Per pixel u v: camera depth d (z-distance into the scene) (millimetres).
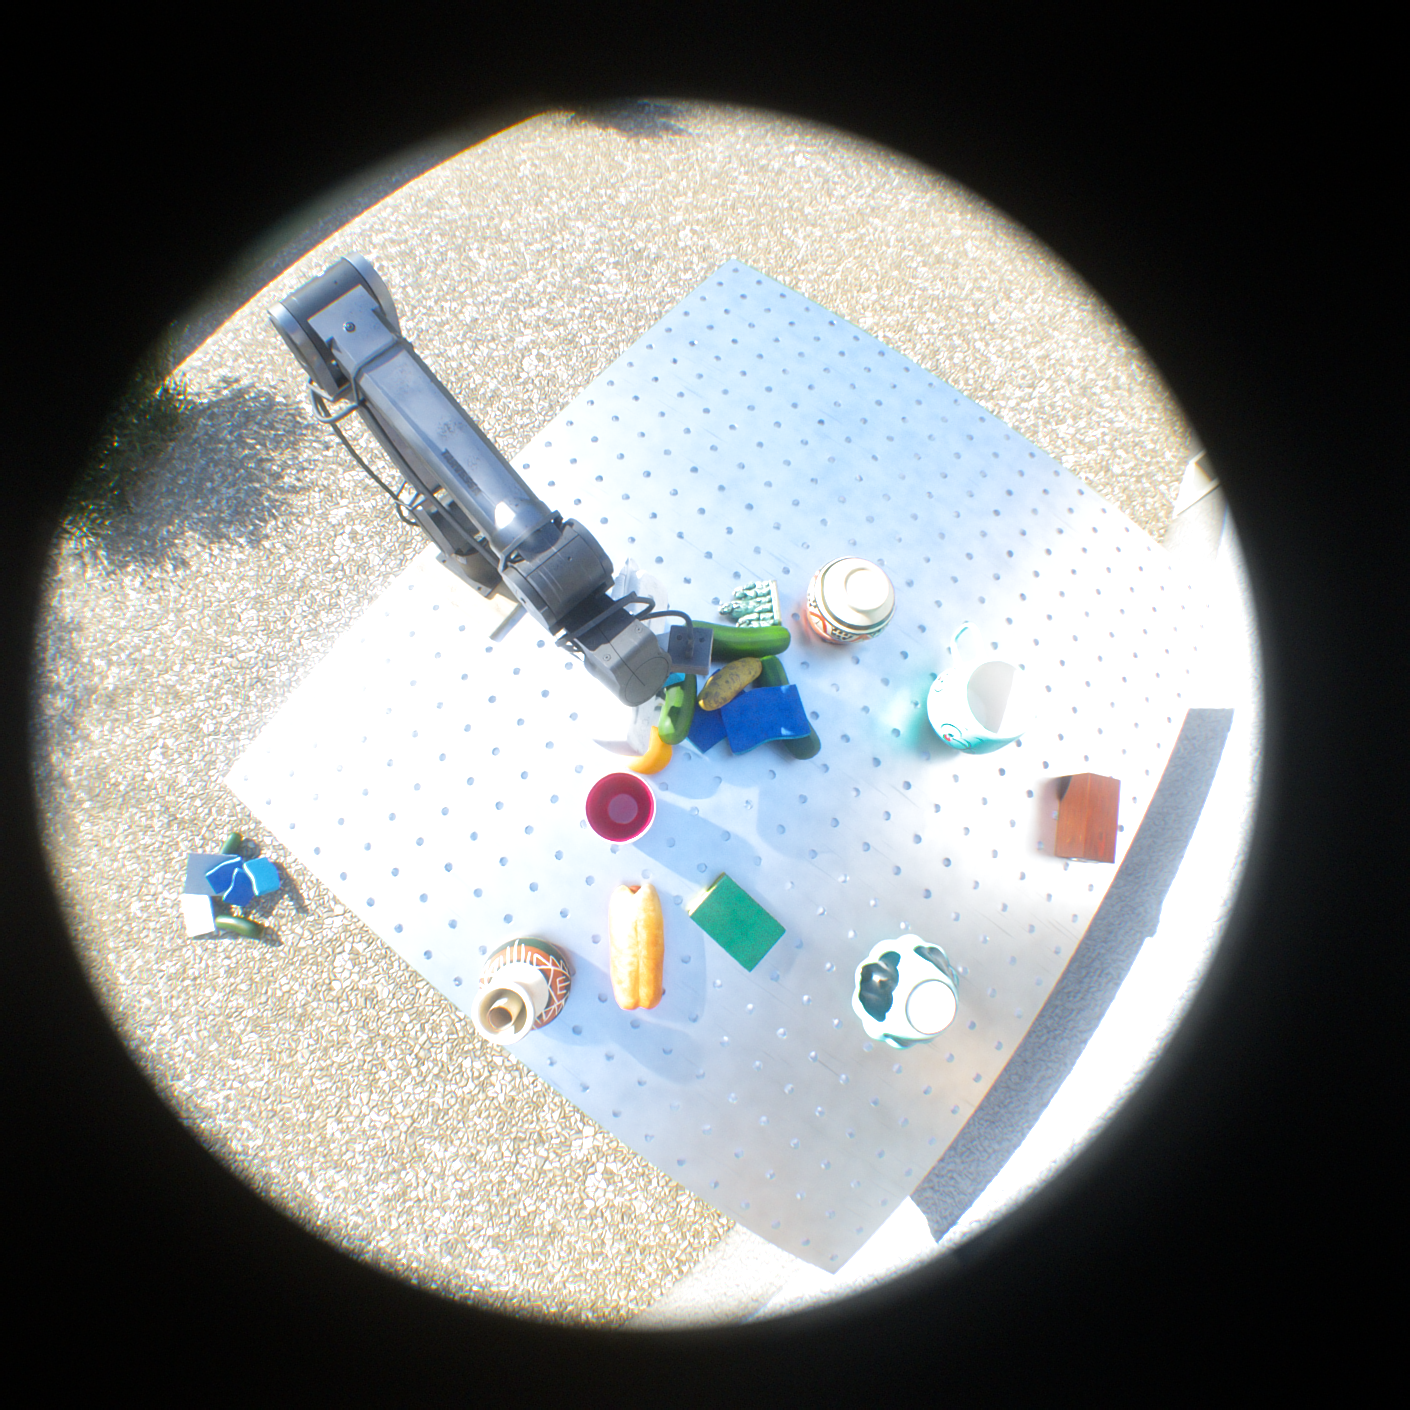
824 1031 652
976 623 764
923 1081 638
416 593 768
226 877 1365
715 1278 1115
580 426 827
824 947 674
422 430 373
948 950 672
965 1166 846
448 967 666
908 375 855
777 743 727
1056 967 665
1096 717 736
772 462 815
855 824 705
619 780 666
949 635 760
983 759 723
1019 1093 872
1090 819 652
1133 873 987
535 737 727
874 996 636
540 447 819
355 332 353
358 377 361
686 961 678
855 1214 601
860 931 677
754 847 699
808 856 708
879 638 758
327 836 698
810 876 692
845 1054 646
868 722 733
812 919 681
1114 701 741
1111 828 649
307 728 728
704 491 804
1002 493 810
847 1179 612
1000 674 674
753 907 652
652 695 475
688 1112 632
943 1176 869
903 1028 603
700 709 708
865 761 722
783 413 834
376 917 678
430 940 673
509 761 720
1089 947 970
